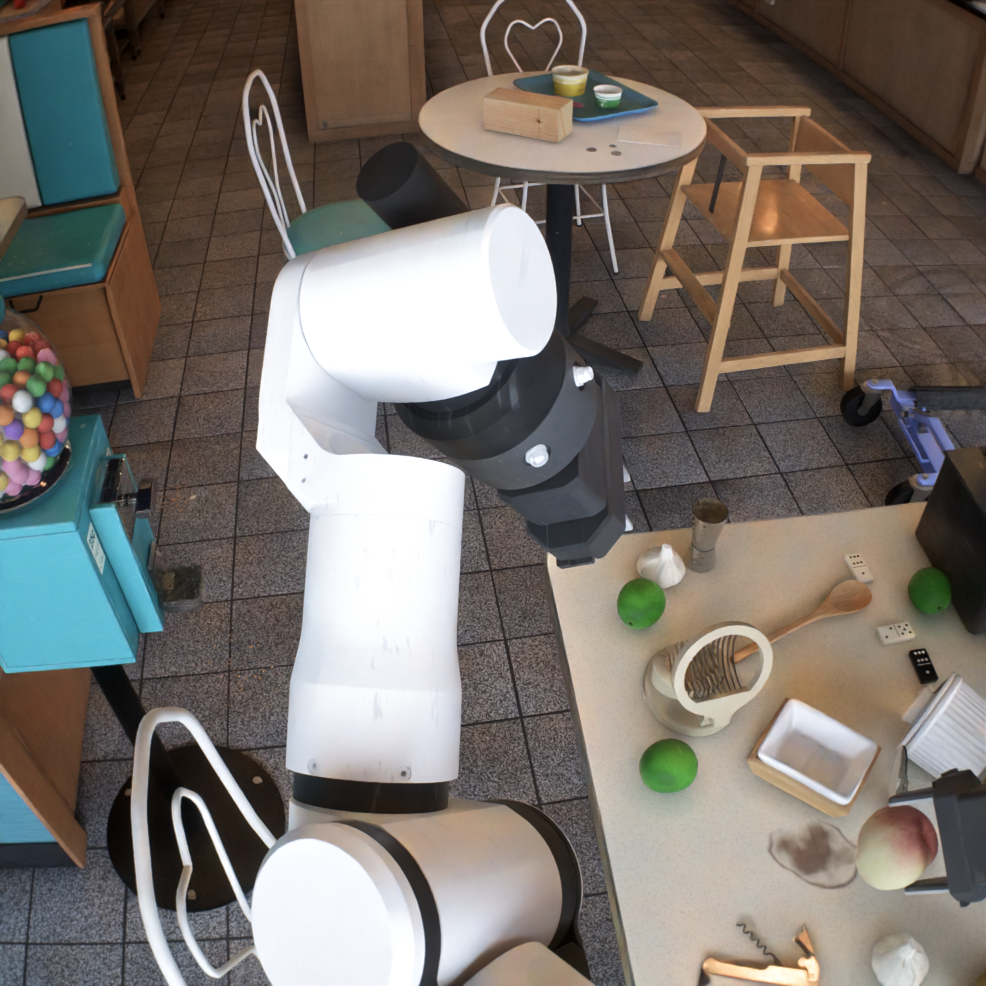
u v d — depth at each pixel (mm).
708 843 887
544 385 440
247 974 1458
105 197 2595
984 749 851
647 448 2477
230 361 2790
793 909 828
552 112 2101
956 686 888
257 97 4591
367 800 339
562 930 364
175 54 5352
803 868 859
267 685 1925
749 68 4955
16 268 2306
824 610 1090
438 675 359
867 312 2996
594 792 936
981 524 1026
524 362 432
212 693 1906
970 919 799
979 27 3518
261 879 312
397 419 2572
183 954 1478
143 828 733
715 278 2857
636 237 3345
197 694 1903
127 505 1096
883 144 4165
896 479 2383
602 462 534
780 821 901
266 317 2967
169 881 1558
